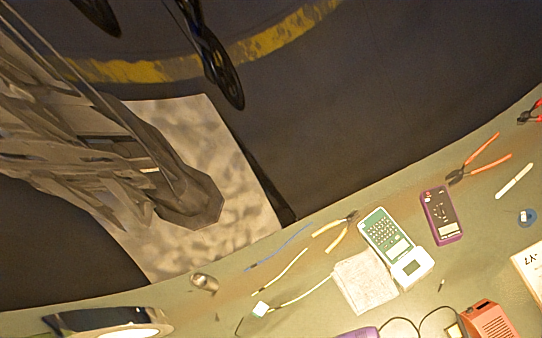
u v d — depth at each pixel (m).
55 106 0.876
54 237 1.782
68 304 0.864
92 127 0.887
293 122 1.849
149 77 1.850
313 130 1.847
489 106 1.856
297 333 0.858
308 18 1.883
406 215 0.887
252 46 1.871
